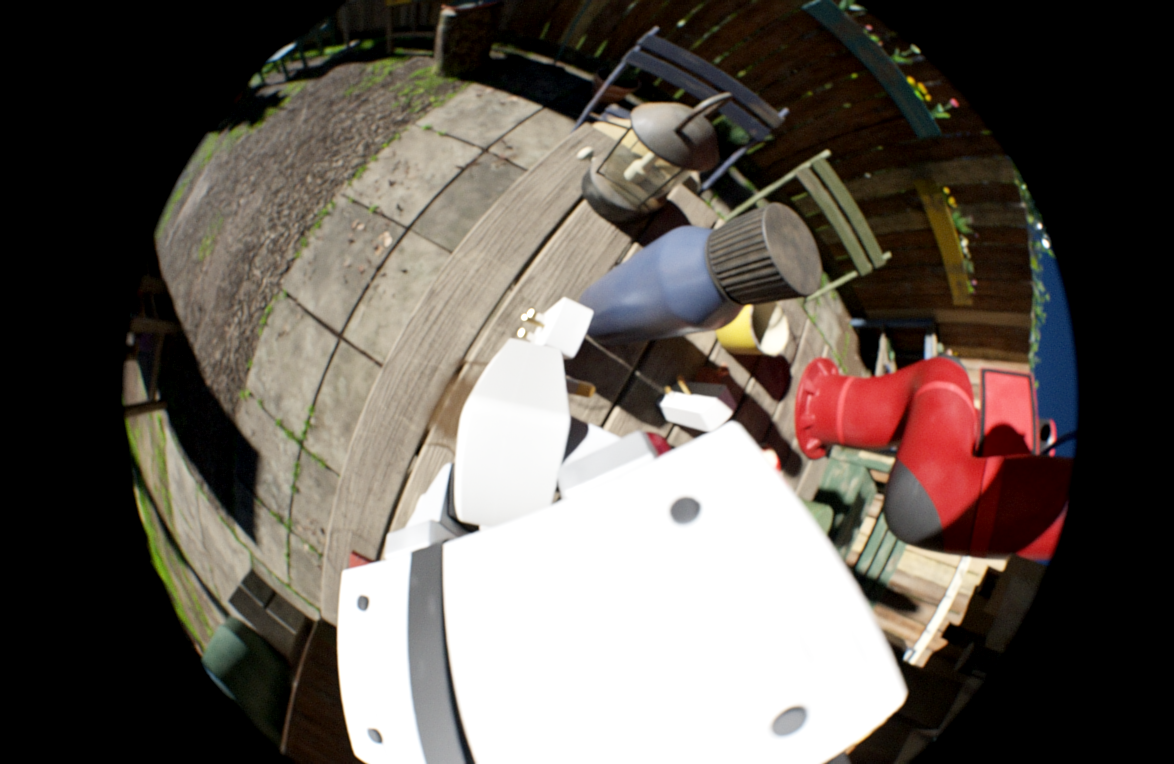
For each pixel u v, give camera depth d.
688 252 0.180
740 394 0.468
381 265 0.854
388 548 0.079
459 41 0.455
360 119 0.612
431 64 0.644
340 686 0.451
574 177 0.350
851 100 0.389
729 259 0.151
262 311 0.639
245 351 0.612
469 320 0.331
